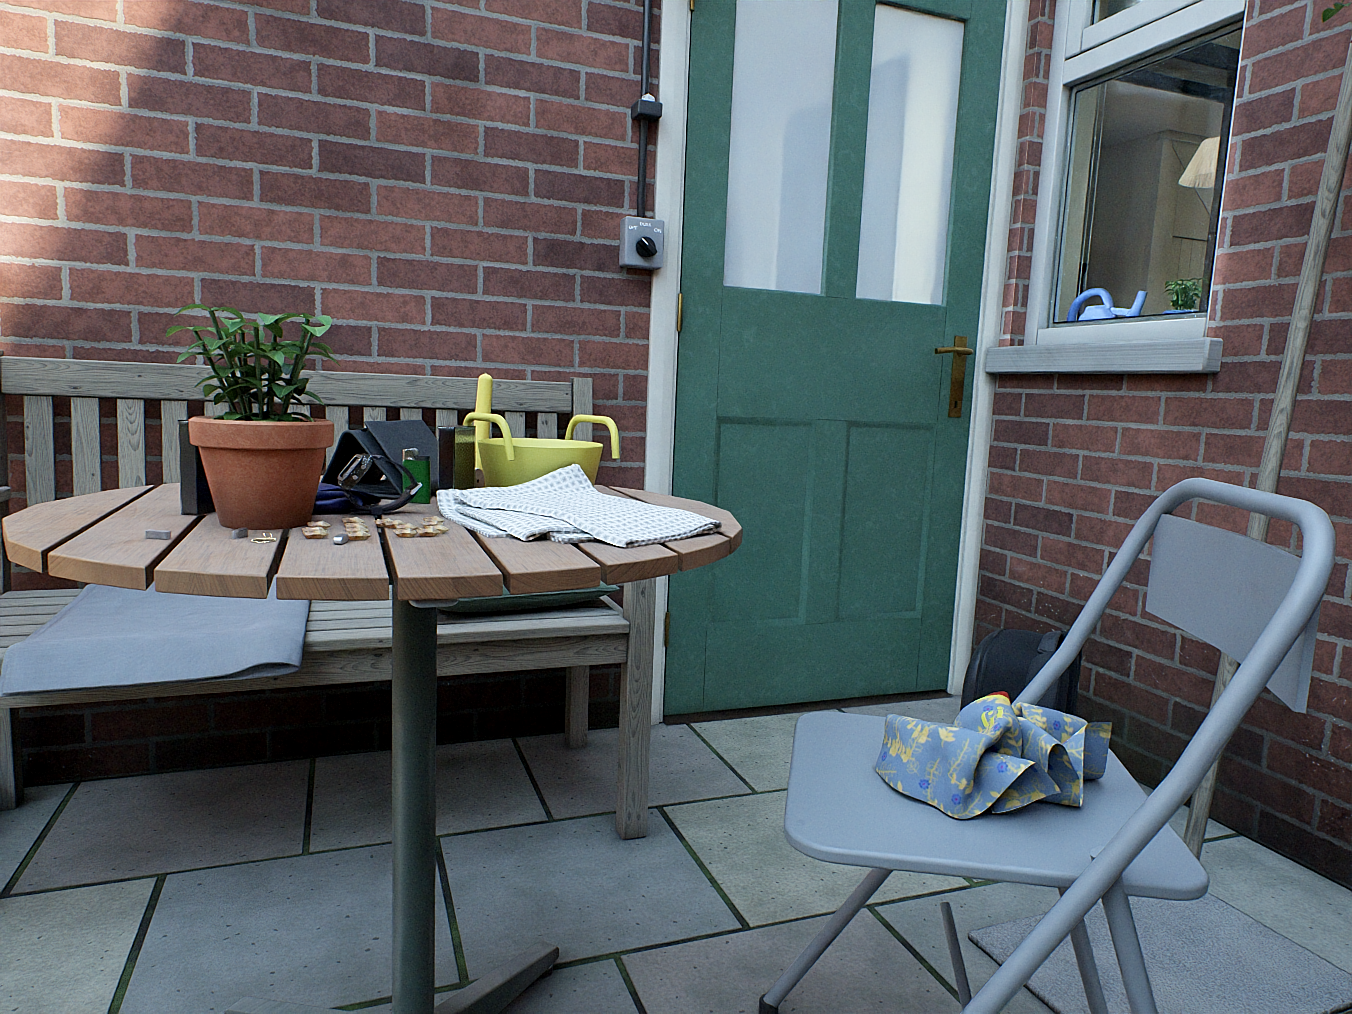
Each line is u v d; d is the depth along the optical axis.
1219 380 1.908
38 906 1.443
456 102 1.957
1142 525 1.082
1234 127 1.873
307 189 1.878
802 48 2.242
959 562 2.624
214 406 1.820
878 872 1.198
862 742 1.069
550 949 1.326
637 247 2.084
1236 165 1.869
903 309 2.436
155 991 1.257
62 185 1.728
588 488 1.023
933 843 0.832
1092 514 2.232
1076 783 0.905
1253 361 1.837
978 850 0.823
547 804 1.862
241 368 0.814
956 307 2.496
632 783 1.714
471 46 1.952
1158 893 0.781
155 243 1.795
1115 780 0.992
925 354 2.482
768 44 2.209
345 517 0.898
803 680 2.490
